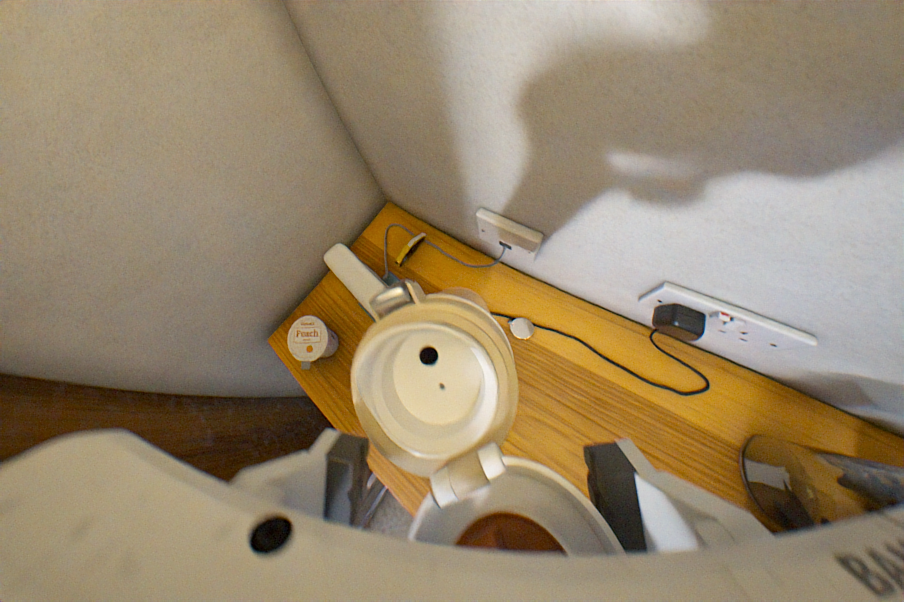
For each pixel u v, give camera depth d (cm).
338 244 38.3
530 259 32.5
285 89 37.3
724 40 9.9
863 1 5.6
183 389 26.8
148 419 19.6
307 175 42.2
